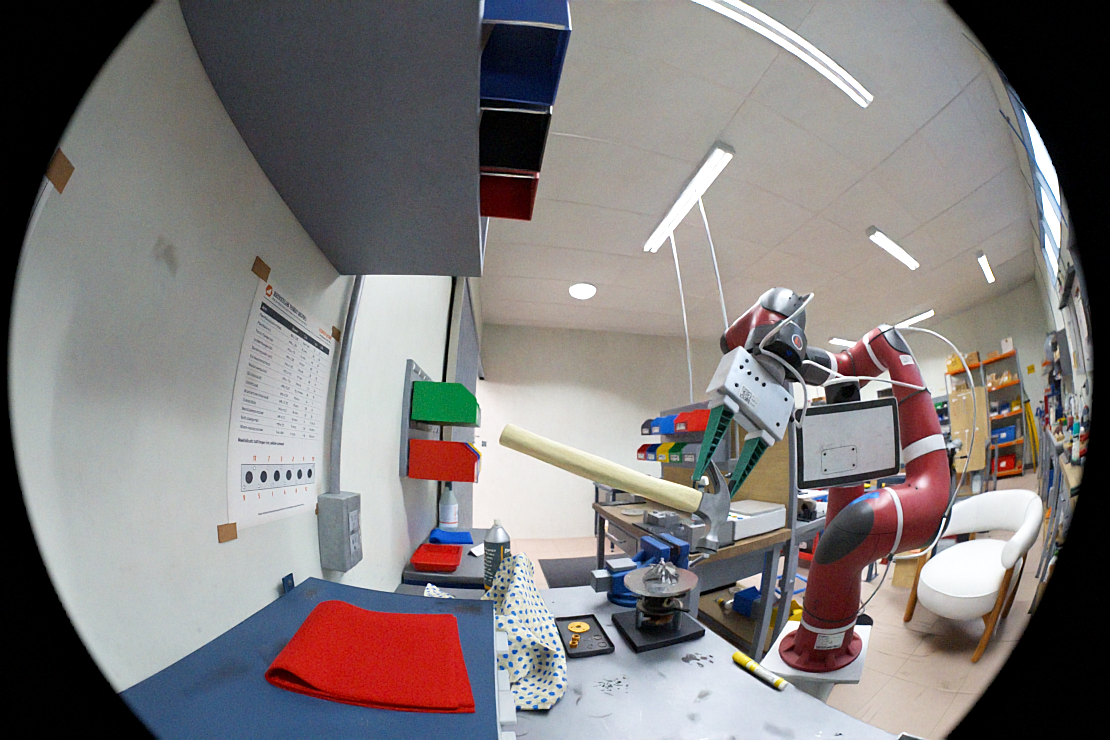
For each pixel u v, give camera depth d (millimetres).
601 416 4647
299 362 364
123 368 93
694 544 1004
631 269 3157
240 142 170
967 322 2551
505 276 3342
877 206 1591
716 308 3957
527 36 252
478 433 4329
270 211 256
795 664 357
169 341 143
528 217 385
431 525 1262
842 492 448
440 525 1259
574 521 4255
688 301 3812
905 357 436
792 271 2848
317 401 416
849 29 465
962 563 488
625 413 4712
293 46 107
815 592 408
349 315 493
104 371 73
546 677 373
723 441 1564
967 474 1864
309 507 370
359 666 168
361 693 135
